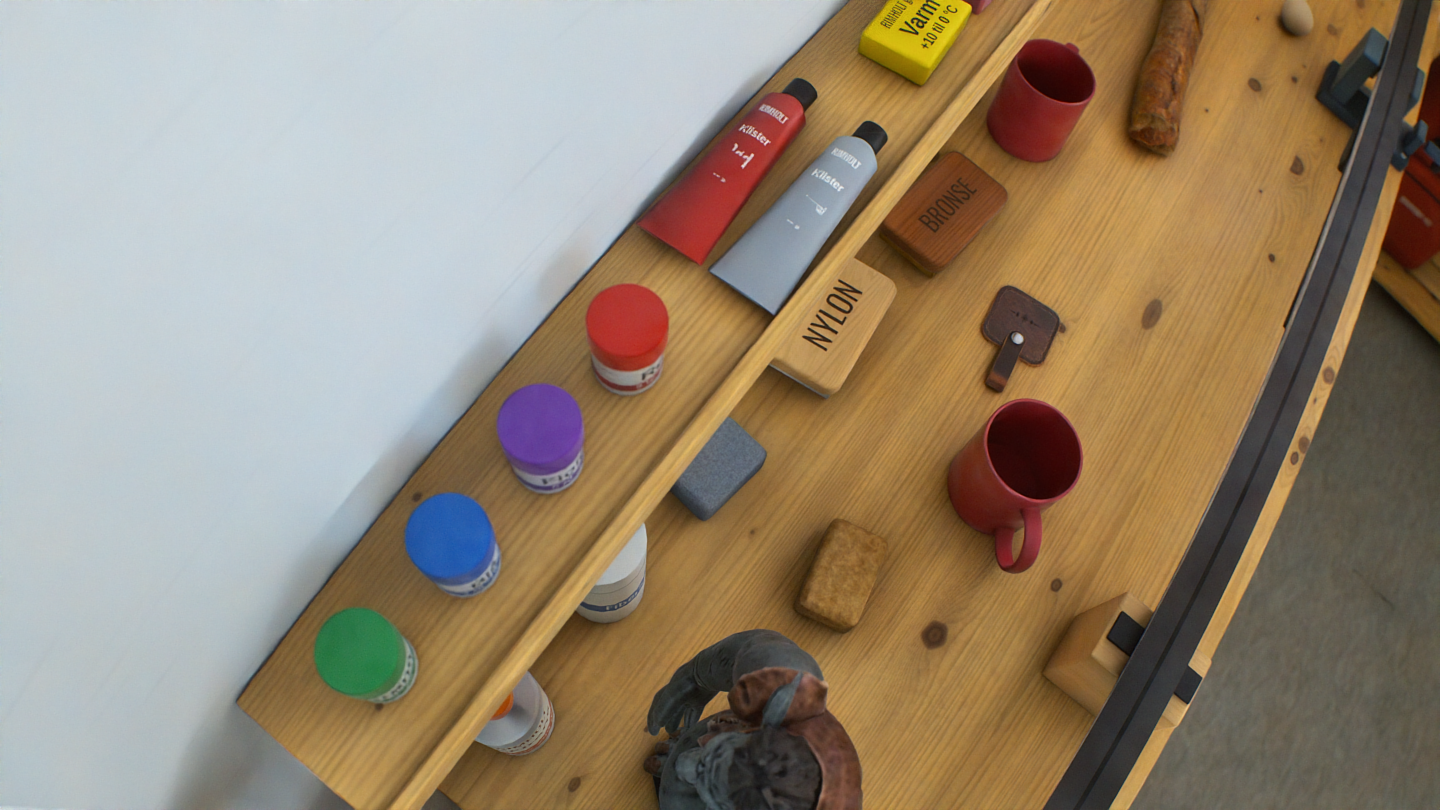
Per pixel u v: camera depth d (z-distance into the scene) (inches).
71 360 9.17
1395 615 66.74
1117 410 32.78
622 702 30.54
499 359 19.50
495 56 12.22
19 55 6.17
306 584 18.23
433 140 12.44
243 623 16.82
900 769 30.17
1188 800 63.78
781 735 18.52
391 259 13.62
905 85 21.49
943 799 29.97
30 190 7.26
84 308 8.87
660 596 31.23
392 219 12.93
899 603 31.26
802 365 31.59
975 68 21.68
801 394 32.69
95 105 7.28
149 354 10.29
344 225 12.06
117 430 10.60
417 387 17.13
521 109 13.76
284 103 9.49
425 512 17.12
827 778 19.35
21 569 10.37
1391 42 32.62
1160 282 33.95
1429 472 69.48
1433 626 66.57
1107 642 27.09
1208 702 65.27
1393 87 31.96
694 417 19.61
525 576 18.92
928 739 30.36
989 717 30.51
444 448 19.44
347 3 9.16
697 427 19.15
